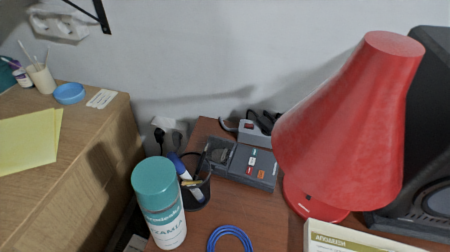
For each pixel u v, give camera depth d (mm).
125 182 860
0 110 675
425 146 373
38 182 531
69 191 588
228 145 601
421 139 383
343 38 528
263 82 650
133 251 726
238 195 536
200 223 488
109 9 599
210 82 687
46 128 632
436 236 476
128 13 595
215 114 769
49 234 553
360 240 478
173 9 564
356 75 161
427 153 368
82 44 691
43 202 508
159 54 659
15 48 757
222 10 542
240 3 524
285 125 219
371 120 164
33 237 512
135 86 759
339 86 174
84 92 731
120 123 758
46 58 688
